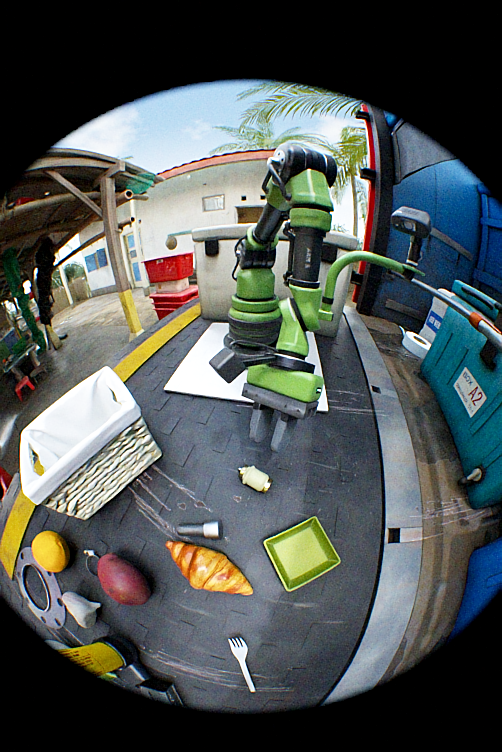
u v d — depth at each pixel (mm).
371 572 168
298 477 301
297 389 211
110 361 613
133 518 237
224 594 167
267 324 419
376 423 381
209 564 173
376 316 904
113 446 221
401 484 267
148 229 3540
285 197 123
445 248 416
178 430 369
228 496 279
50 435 216
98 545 188
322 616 130
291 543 218
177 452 333
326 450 336
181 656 72
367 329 747
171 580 175
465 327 279
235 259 550
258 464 320
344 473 299
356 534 220
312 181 98
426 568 134
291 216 138
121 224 881
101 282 5120
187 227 3440
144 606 132
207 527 217
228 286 632
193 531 218
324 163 81
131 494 267
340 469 305
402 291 734
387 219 479
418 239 204
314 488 284
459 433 295
